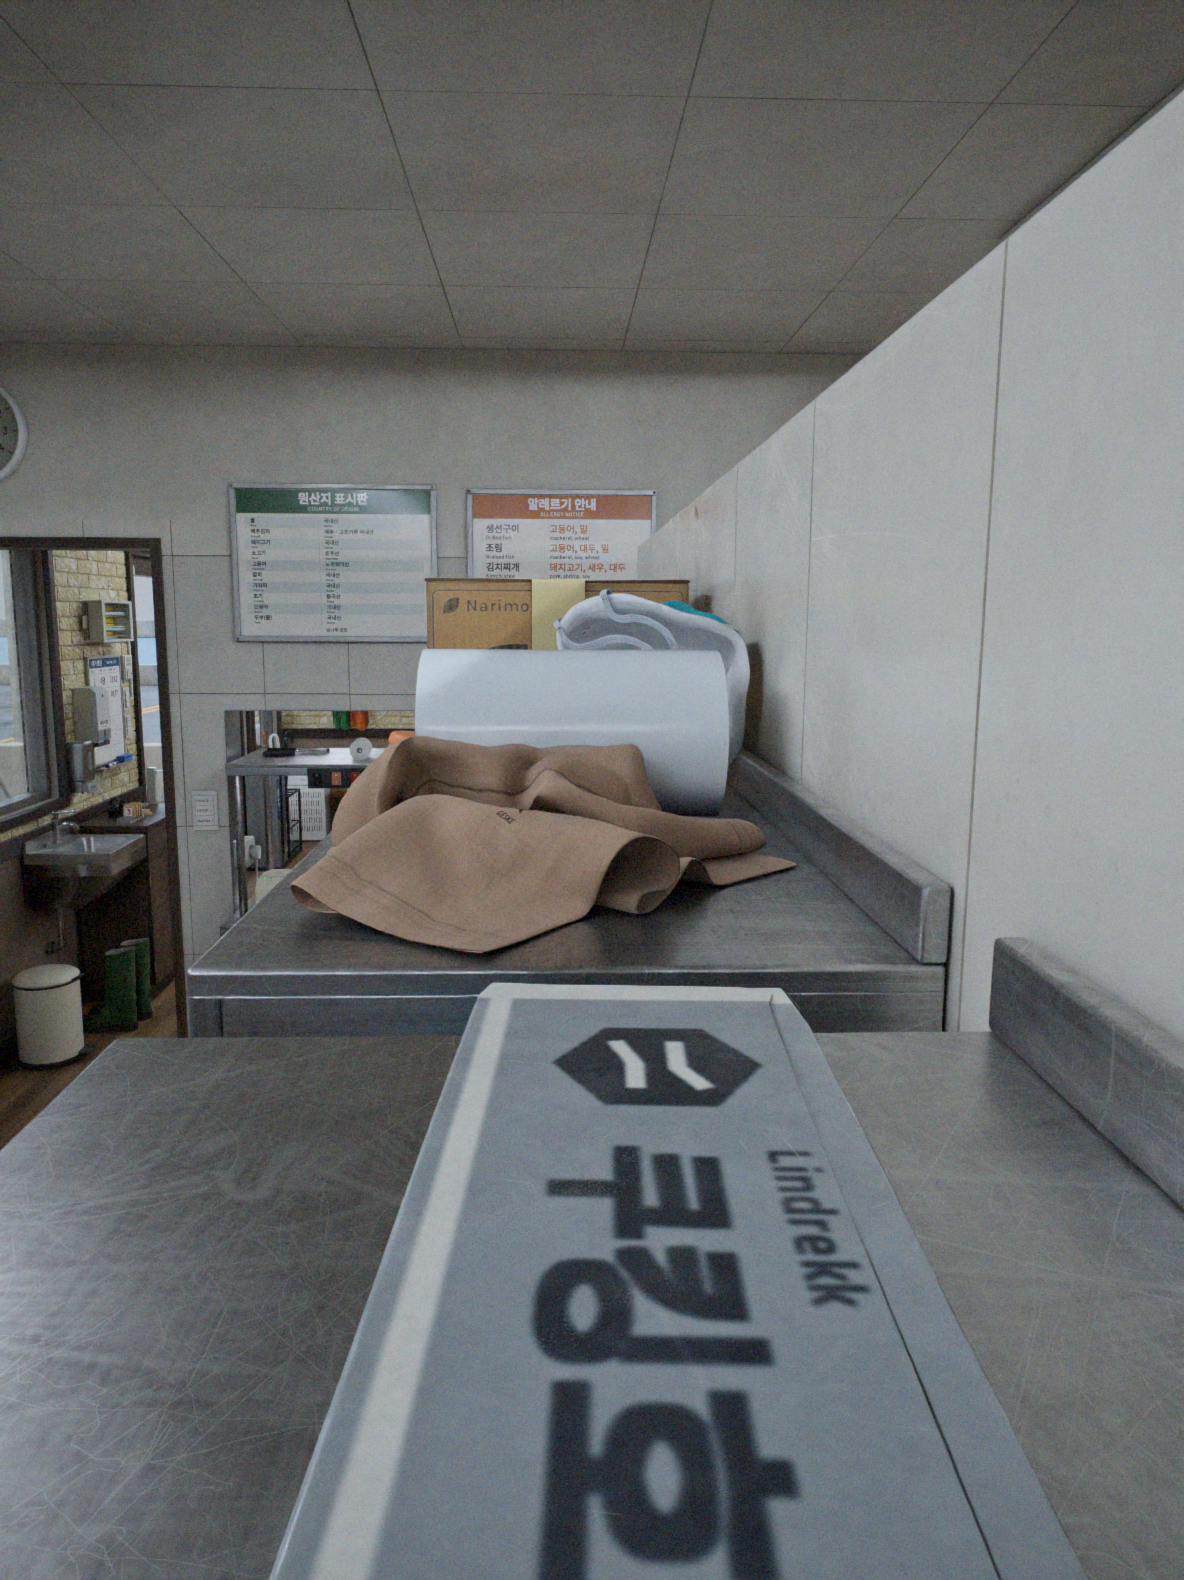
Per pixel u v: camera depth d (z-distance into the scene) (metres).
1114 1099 0.252
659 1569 0.074
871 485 0.483
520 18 1.333
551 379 2.998
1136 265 0.264
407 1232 0.114
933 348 0.405
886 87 1.501
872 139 1.663
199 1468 0.157
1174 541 0.248
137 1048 0.309
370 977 0.380
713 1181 0.125
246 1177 0.238
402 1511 0.079
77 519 3.014
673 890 0.491
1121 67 1.443
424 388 2.991
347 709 3.121
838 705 0.539
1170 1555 0.143
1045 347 0.313
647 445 3.034
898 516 0.446
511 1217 0.117
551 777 0.499
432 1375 0.093
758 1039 0.167
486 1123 0.139
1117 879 0.273
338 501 3.021
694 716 0.635
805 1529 0.077
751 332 2.787
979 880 0.361
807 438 0.605
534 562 3.065
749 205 1.931
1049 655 0.310
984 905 0.357
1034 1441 0.162
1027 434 0.325
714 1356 0.095
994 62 1.432
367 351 2.971
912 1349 0.097
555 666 0.649
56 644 4.714
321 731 8.713
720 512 0.918
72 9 1.318
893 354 0.452
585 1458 0.084
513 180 1.826
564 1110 0.143
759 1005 0.182
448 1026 0.384
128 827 4.882
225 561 3.045
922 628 0.417
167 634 3.071
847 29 1.354
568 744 0.633
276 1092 0.280
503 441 3.020
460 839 0.467
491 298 2.501
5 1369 0.177
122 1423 0.165
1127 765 0.268
